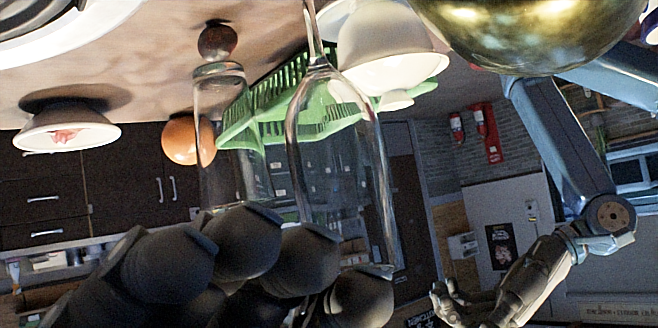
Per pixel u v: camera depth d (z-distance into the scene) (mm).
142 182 3013
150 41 401
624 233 570
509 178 5372
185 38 411
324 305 146
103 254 3027
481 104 5357
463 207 5926
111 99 535
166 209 3087
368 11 355
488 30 184
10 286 3005
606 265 4462
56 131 523
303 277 130
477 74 3937
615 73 823
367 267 140
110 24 347
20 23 314
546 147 755
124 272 109
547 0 163
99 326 113
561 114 758
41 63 391
